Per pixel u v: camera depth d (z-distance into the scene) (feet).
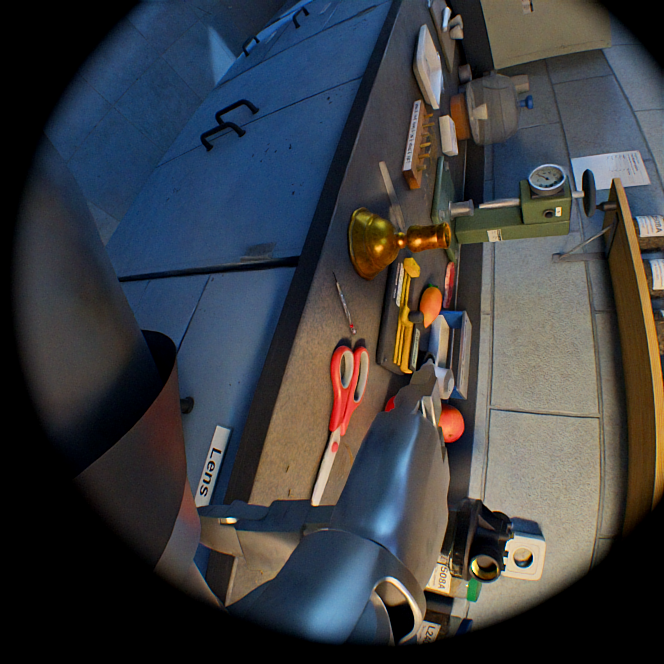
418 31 2.377
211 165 2.228
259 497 0.808
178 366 1.300
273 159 1.805
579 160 3.138
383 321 1.484
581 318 2.460
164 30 3.266
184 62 3.559
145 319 1.621
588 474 1.948
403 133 1.916
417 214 2.082
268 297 1.249
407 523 0.399
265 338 1.148
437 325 2.221
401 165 1.859
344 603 0.272
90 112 2.638
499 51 3.957
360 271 1.332
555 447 2.125
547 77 3.970
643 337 1.706
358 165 1.387
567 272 2.686
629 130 3.038
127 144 3.005
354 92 1.780
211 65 3.921
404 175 1.877
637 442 1.707
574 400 2.213
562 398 2.258
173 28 3.371
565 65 3.936
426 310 1.895
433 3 2.801
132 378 0.193
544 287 2.719
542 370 2.416
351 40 2.272
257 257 1.368
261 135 2.071
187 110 3.636
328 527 0.416
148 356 0.231
